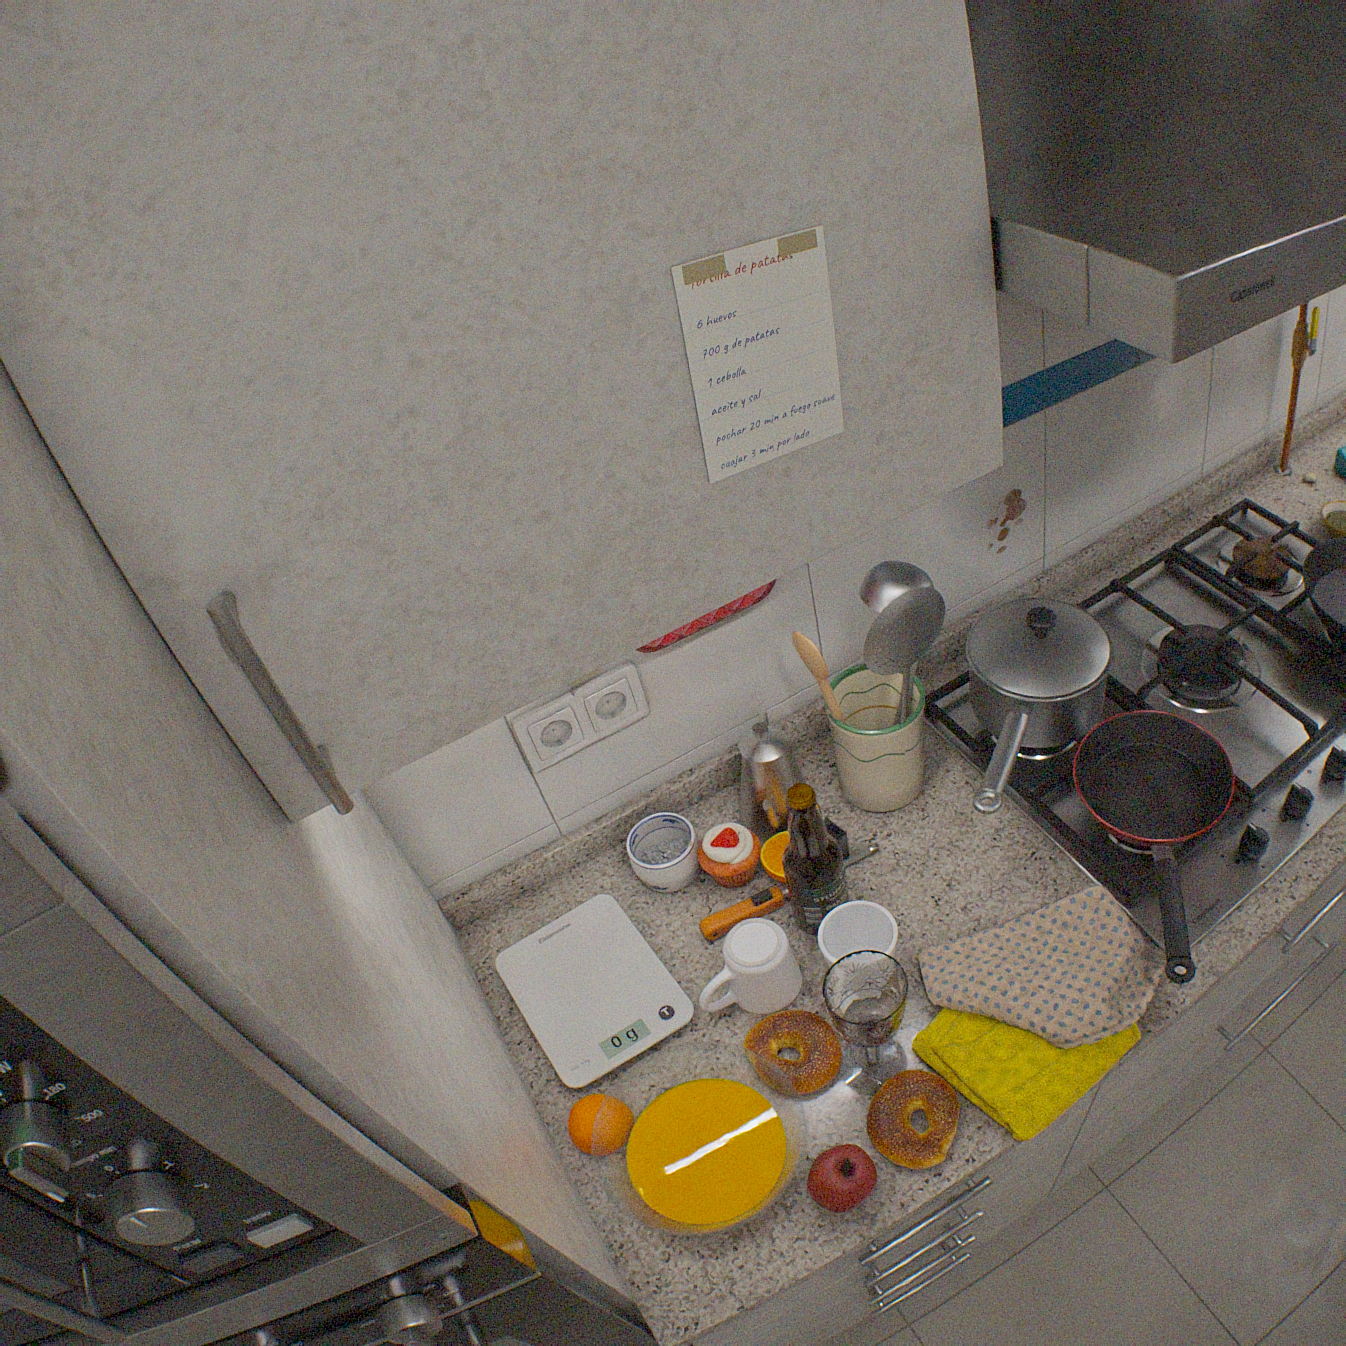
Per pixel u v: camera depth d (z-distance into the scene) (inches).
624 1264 33.14
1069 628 44.43
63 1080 12.22
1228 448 57.28
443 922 44.41
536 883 48.07
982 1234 52.64
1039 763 46.50
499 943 46.25
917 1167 33.21
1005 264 24.23
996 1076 34.26
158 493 18.09
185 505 18.53
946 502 47.45
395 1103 19.26
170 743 17.14
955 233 23.32
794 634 40.46
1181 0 22.50
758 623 46.08
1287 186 20.72
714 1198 33.18
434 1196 18.03
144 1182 13.93
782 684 49.14
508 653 24.44
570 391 21.27
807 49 18.78
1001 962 37.28
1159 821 39.97
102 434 16.85
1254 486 58.67
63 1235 14.22
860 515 27.29
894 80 20.05
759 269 21.51
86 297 15.27
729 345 22.33
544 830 47.21
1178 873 36.06
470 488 21.48
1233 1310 48.98
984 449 28.12
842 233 21.94
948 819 45.74
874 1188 33.42
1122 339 21.67
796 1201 33.77
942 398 26.27
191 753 18.26
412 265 18.07
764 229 21.03
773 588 45.29
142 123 14.00
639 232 19.81
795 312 22.59
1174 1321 49.98
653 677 44.94
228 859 17.31
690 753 48.84
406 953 30.78
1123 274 20.46
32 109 12.80
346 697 22.93
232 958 14.67
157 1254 15.77
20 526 13.52
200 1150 14.49
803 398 24.12
